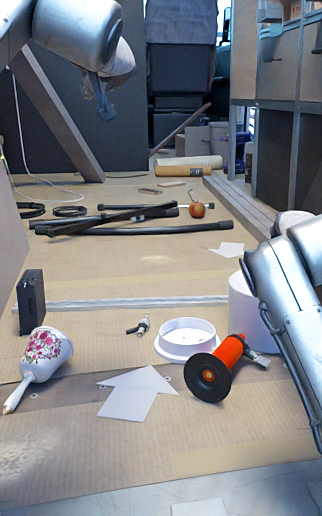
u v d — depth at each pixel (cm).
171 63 373.3
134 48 256.8
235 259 131.0
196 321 90.8
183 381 77.0
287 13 189.8
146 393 73.4
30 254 135.2
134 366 80.6
